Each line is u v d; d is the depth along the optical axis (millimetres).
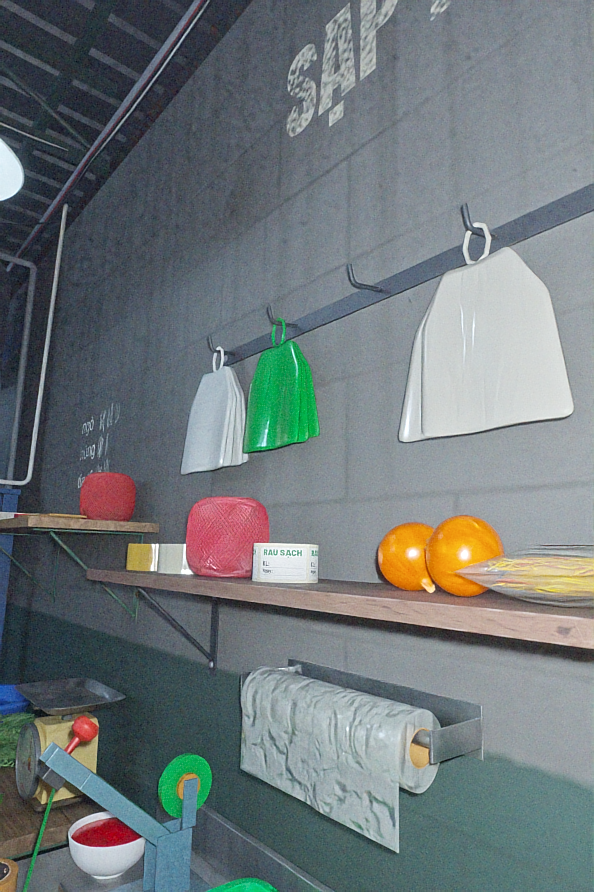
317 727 721
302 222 1086
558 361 597
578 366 640
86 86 2419
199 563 864
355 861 787
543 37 732
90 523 1266
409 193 879
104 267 1940
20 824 1140
